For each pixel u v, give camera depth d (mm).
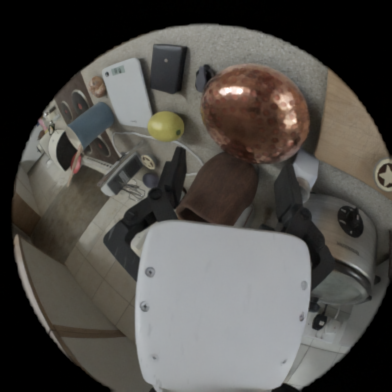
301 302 77
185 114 345
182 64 225
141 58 235
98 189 806
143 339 67
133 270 97
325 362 311
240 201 318
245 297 76
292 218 116
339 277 213
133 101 347
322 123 190
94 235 665
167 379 56
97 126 426
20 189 660
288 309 75
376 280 222
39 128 1167
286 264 86
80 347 212
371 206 238
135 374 253
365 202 245
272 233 96
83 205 765
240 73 156
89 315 391
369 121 125
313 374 298
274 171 353
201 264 84
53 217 764
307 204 303
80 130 379
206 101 206
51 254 632
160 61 220
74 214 743
